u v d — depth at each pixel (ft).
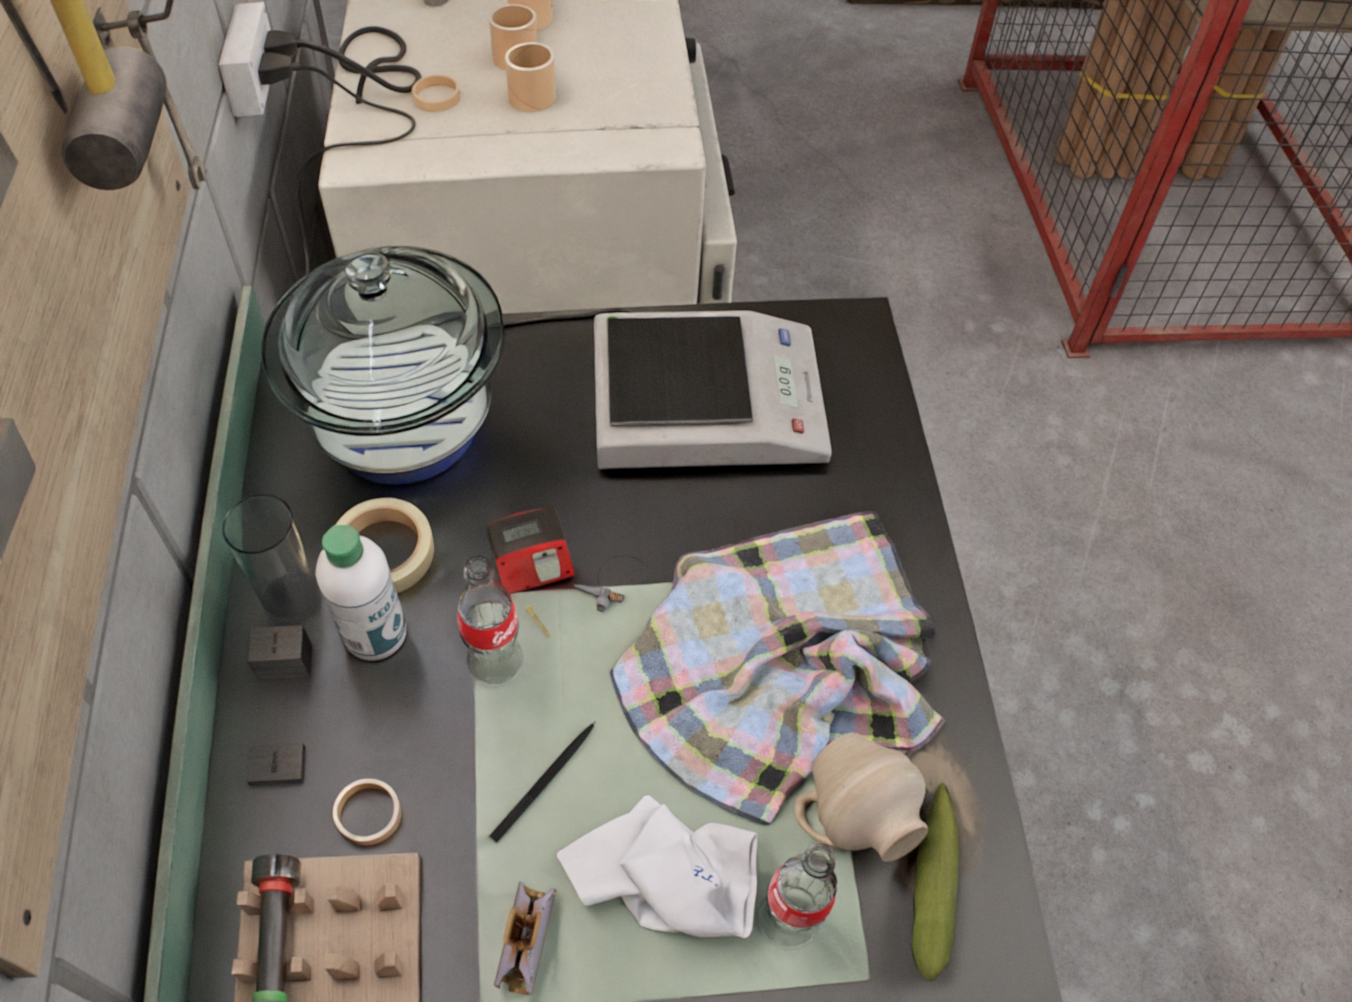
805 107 9.354
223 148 4.091
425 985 3.052
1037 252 8.492
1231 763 6.268
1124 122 8.553
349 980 3.013
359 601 3.286
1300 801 6.145
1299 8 6.033
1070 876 5.901
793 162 8.953
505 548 3.573
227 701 3.494
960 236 8.552
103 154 2.468
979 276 8.322
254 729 3.447
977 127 9.303
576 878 3.140
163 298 3.251
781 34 9.936
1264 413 7.705
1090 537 7.090
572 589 3.750
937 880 3.137
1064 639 6.688
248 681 3.535
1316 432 7.630
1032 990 3.083
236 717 3.466
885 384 4.272
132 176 2.528
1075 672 6.570
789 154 9.006
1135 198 6.791
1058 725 6.383
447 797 3.354
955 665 3.641
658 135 4.421
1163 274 8.425
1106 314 7.623
